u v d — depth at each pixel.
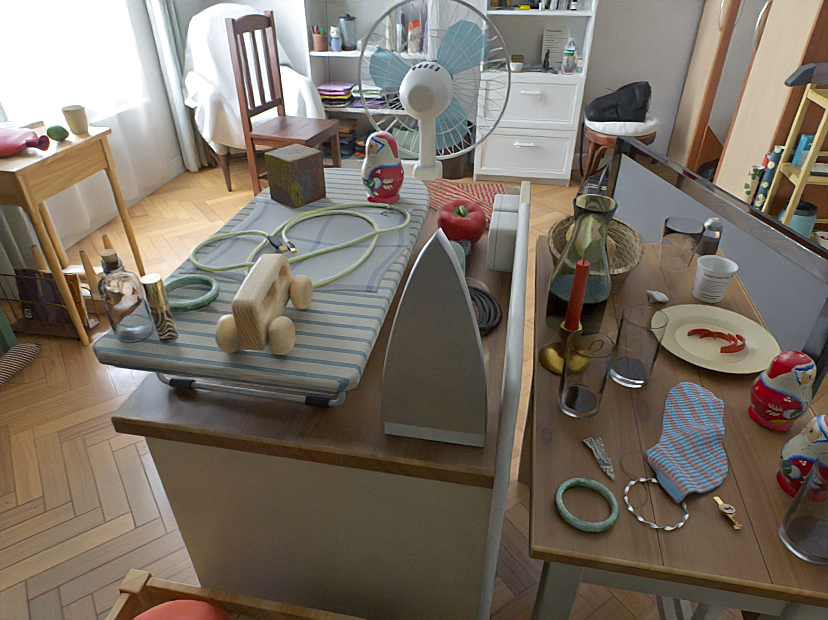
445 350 0.521
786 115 2.005
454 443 0.602
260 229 0.837
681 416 0.783
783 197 2.160
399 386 0.556
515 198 0.907
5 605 1.324
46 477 1.636
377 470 0.599
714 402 0.796
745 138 2.325
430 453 0.591
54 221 2.754
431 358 0.529
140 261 2.414
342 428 0.621
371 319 0.641
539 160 3.422
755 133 2.230
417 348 0.526
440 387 0.547
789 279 1.341
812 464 0.637
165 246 2.848
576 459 0.726
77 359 2.091
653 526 0.640
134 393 0.670
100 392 1.940
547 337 0.945
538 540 0.629
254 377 0.565
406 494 0.631
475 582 0.699
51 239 2.428
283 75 3.493
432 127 1.343
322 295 0.684
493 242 0.825
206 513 0.729
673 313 0.975
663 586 0.694
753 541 0.627
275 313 0.601
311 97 3.294
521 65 3.209
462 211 0.912
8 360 1.993
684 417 0.781
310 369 0.568
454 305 0.492
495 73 3.212
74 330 2.211
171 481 0.704
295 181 0.878
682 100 3.317
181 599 0.738
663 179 1.763
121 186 3.118
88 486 1.609
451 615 0.752
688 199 1.668
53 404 1.891
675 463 0.702
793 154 2.071
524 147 3.397
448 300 0.490
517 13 3.029
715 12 2.880
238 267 0.725
